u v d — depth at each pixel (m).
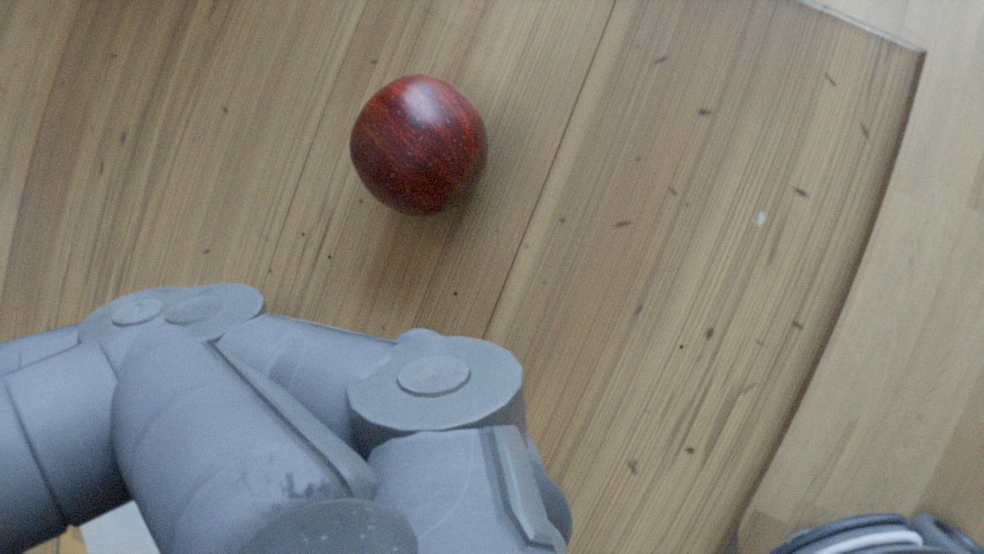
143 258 0.442
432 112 0.305
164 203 0.435
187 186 0.428
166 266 0.435
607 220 0.338
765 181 0.312
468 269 0.363
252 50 0.409
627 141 0.334
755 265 0.315
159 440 0.065
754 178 0.314
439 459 0.061
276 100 0.403
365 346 0.080
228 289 0.099
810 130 0.304
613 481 0.339
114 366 0.080
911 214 0.926
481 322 0.361
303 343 0.081
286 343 0.082
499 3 0.355
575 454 0.345
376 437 0.067
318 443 0.063
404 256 0.375
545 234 0.349
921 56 0.283
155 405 0.070
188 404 0.068
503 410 0.067
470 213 0.362
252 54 0.409
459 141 0.309
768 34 0.309
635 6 0.331
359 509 0.053
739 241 0.317
